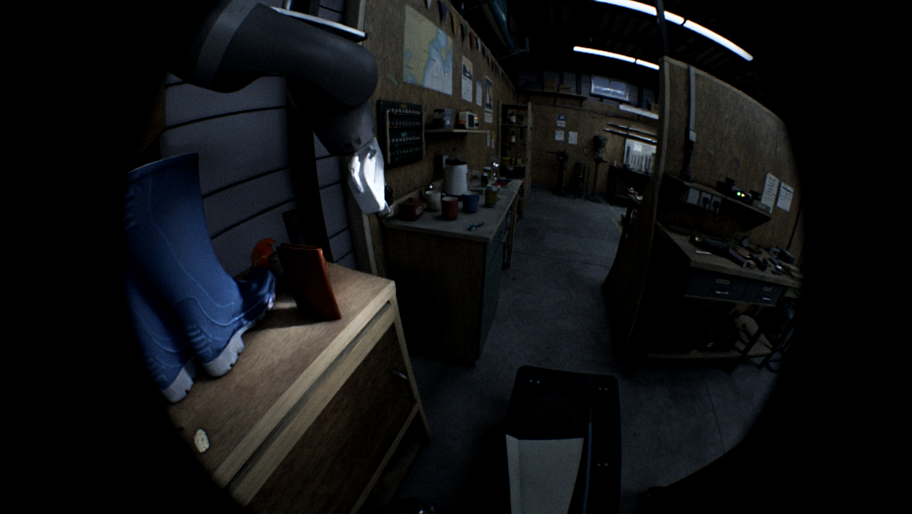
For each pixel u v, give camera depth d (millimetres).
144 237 88
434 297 1205
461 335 1264
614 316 1585
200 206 190
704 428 583
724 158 831
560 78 4533
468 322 1203
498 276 1498
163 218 115
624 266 1582
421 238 1079
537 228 3378
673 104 881
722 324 993
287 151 630
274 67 162
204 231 199
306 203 700
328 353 299
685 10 1111
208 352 176
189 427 91
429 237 1062
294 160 644
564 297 1964
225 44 97
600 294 1967
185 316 153
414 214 1093
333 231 937
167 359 116
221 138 376
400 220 1121
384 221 1109
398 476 666
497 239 1174
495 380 1263
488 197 1280
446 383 1245
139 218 78
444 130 1267
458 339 1287
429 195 1193
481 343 1305
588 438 613
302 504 168
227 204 450
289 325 328
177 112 210
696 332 1041
